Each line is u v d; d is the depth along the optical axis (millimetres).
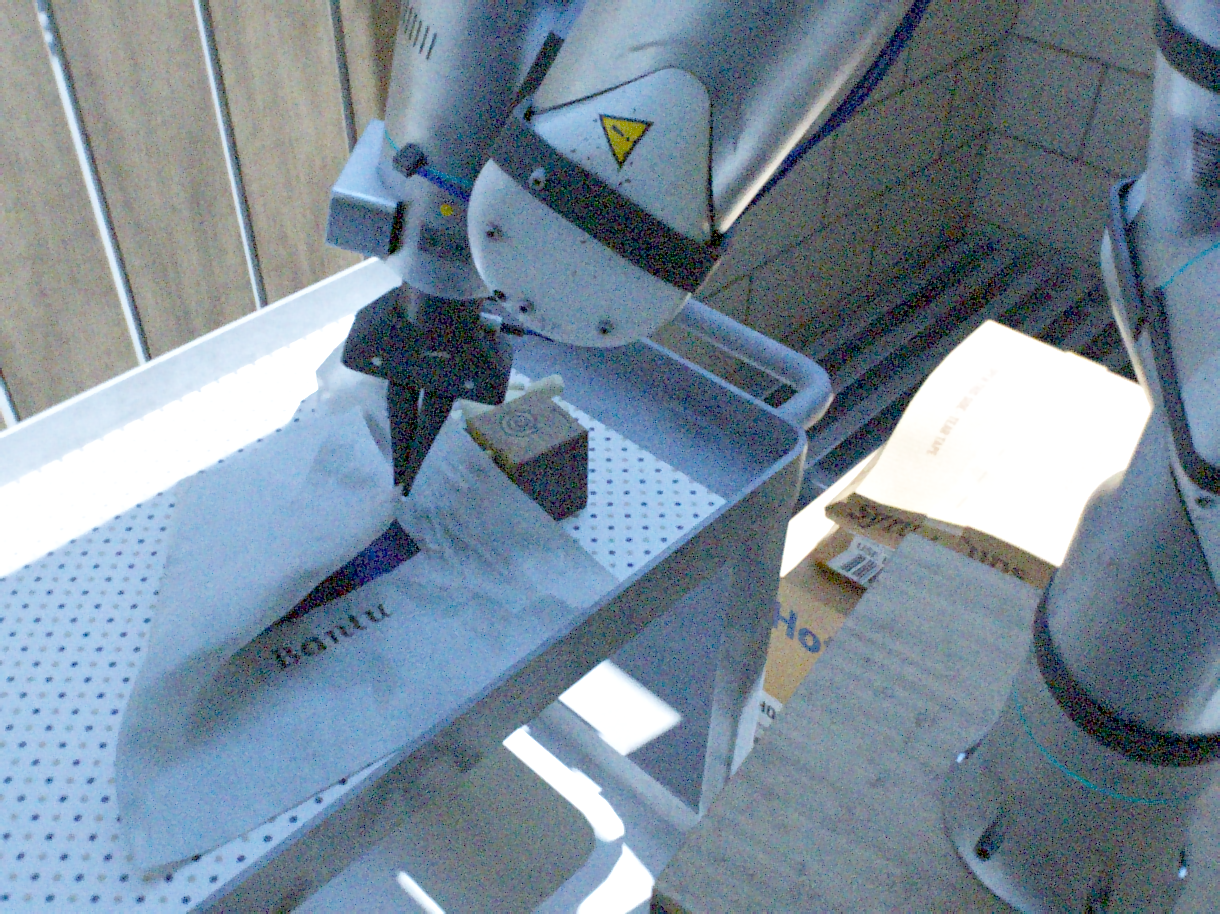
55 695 750
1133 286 537
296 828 680
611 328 475
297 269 1284
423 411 732
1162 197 522
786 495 901
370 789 658
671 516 888
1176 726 574
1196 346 478
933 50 2027
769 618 1024
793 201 1915
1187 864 709
